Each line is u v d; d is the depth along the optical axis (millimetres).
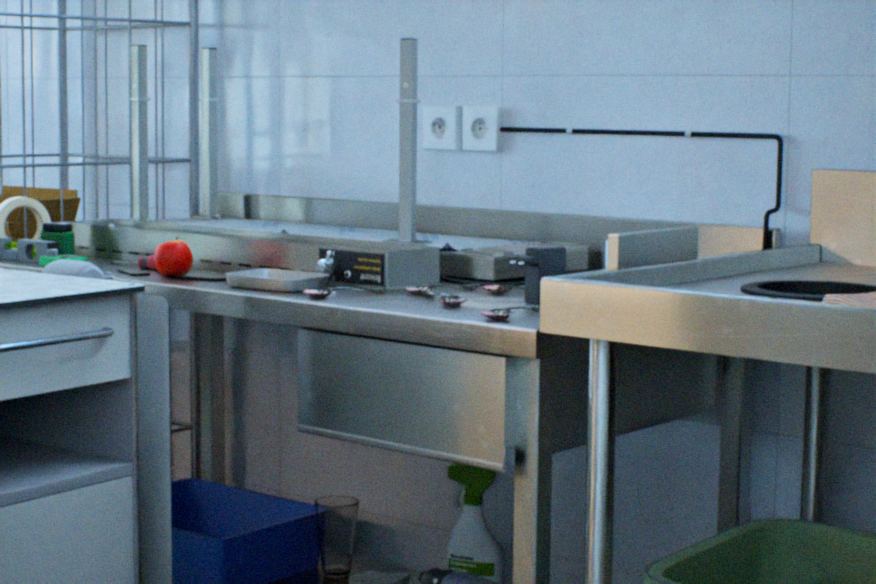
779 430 2668
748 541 2342
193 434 3577
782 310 1797
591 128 2864
